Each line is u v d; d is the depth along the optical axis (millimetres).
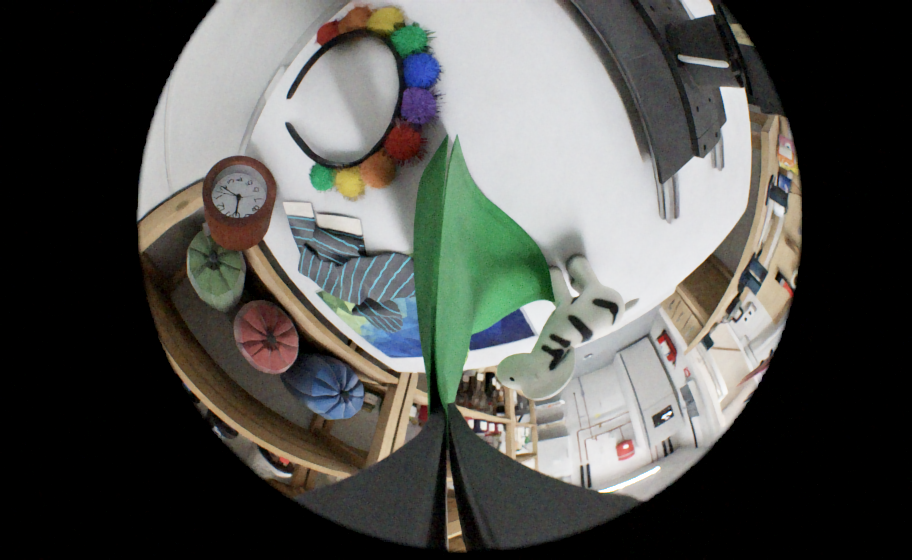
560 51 102
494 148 142
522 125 132
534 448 768
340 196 166
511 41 103
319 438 191
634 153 129
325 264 195
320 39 80
